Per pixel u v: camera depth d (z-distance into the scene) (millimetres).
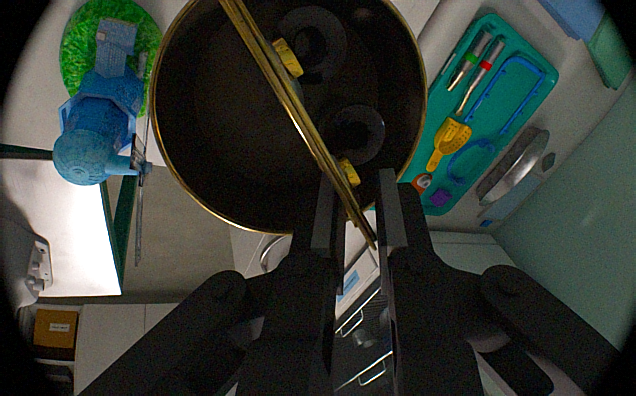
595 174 631
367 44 136
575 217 662
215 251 1864
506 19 356
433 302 58
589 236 629
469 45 364
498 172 582
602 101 572
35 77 229
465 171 564
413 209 87
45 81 236
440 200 564
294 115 58
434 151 475
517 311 53
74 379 1303
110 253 537
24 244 419
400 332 54
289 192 163
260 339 54
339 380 777
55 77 238
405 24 105
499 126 502
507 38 365
